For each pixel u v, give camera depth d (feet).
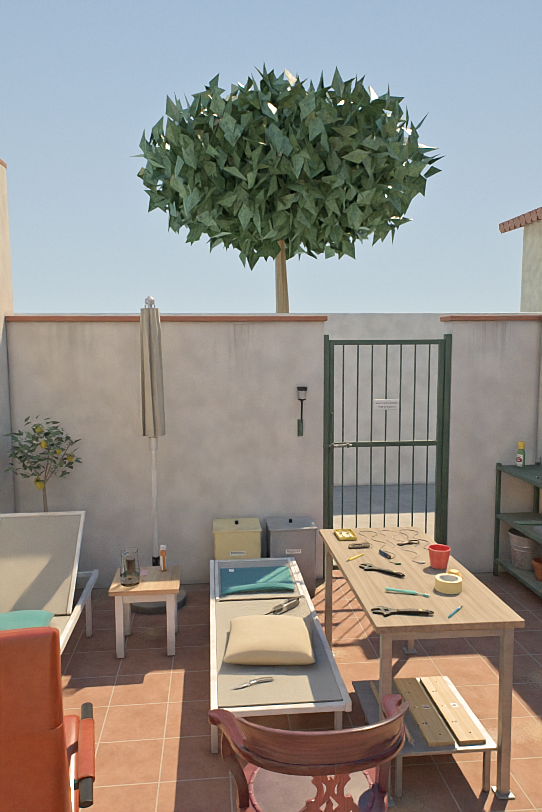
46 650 5.505
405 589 9.382
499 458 16.636
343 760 5.656
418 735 8.909
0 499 14.529
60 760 5.657
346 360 26.542
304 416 16.030
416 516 22.369
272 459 16.071
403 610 8.533
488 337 16.259
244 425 15.910
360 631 13.536
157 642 13.094
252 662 9.923
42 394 15.367
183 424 15.764
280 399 15.926
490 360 16.329
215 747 9.563
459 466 16.557
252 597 12.653
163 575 12.989
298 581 13.427
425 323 26.690
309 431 16.083
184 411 15.732
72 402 15.453
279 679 9.640
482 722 10.340
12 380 15.267
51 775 5.640
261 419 15.935
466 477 16.607
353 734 5.617
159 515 15.952
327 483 16.334
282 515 16.251
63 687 11.438
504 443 16.605
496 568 16.668
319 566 16.490
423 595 9.130
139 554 16.010
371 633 13.443
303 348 15.843
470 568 16.888
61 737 5.623
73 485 15.670
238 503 16.110
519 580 15.370
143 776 9.101
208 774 9.129
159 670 11.986
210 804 8.549
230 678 9.677
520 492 16.791
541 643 13.008
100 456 15.656
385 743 5.836
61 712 5.620
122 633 12.374
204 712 10.630
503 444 16.605
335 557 10.792
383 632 8.183
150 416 14.355
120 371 15.482
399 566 10.335
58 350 15.292
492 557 16.913
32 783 5.608
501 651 8.535
